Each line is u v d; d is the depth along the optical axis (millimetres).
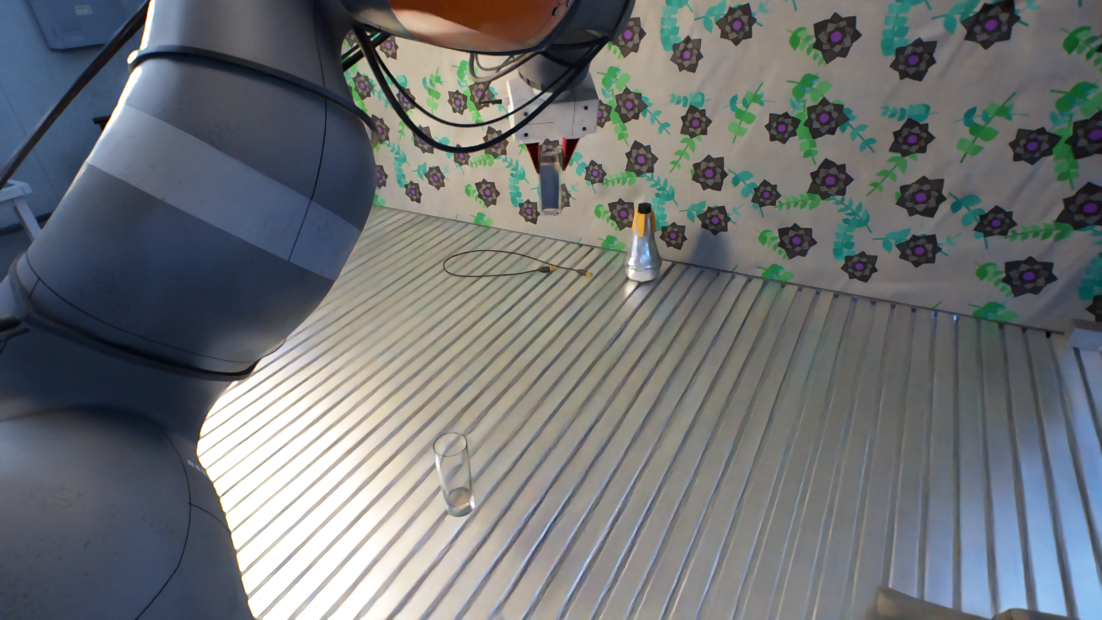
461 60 1393
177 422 379
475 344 1133
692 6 1101
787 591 683
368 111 1609
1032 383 976
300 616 689
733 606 671
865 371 1004
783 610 664
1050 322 1062
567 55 740
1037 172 971
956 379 994
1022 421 889
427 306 1278
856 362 1026
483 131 1457
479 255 1467
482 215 1585
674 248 1352
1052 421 886
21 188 2588
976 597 667
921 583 696
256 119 295
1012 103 946
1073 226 982
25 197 4279
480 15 336
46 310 301
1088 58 882
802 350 1063
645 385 1023
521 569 728
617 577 721
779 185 1175
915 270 1128
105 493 289
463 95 1436
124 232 285
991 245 1050
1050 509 773
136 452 317
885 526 749
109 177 287
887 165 1068
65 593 264
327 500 831
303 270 324
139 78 300
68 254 293
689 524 765
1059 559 714
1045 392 939
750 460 851
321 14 350
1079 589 670
